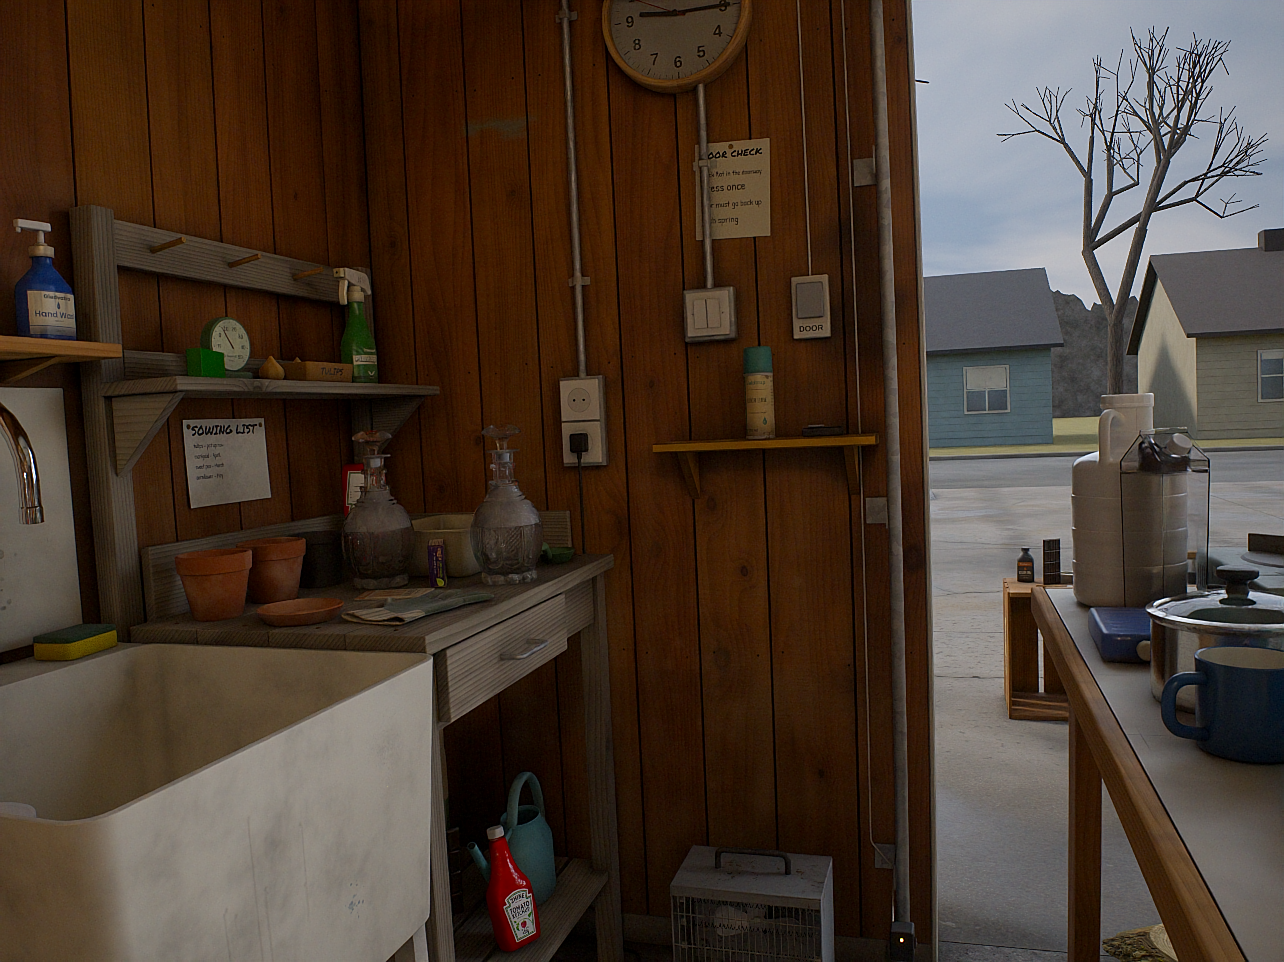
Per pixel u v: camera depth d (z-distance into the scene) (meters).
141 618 1.458
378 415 2.070
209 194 1.695
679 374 1.989
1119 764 0.770
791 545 1.947
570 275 2.042
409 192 2.141
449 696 1.317
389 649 1.275
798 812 1.985
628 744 2.087
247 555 1.447
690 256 1.963
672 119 1.951
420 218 2.138
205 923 0.839
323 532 1.779
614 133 1.990
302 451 1.935
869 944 1.963
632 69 1.922
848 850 1.960
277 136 1.875
